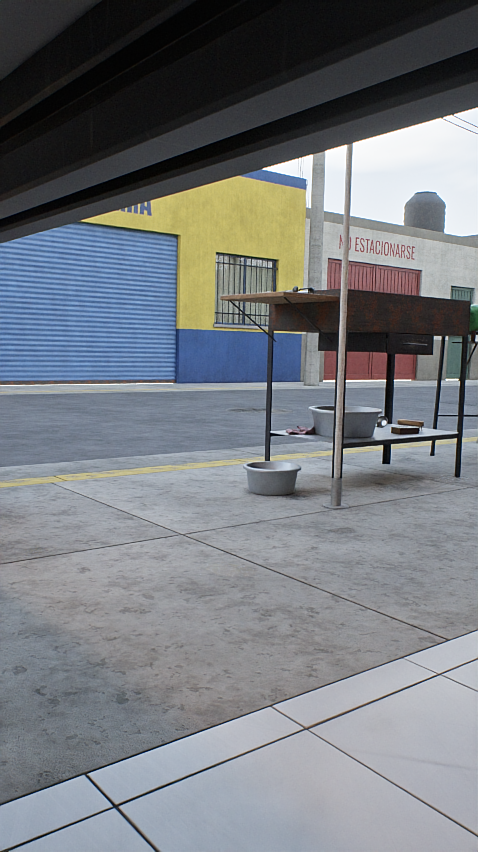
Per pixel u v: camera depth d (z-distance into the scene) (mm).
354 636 1557
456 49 126
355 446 3120
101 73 213
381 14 122
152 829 920
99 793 991
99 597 1758
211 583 1883
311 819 947
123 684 1310
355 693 1298
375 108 160
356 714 1225
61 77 222
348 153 2696
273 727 1175
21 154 250
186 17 175
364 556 2166
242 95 154
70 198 283
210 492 3063
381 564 2089
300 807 972
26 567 1978
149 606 1706
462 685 1340
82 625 1580
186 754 1091
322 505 2862
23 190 253
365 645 1511
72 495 2933
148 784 1014
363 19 125
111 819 937
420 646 1513
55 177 232
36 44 234
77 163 217
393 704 1262
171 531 2402
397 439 3284
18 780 1015
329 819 948
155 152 198
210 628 1582
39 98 238
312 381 12282
